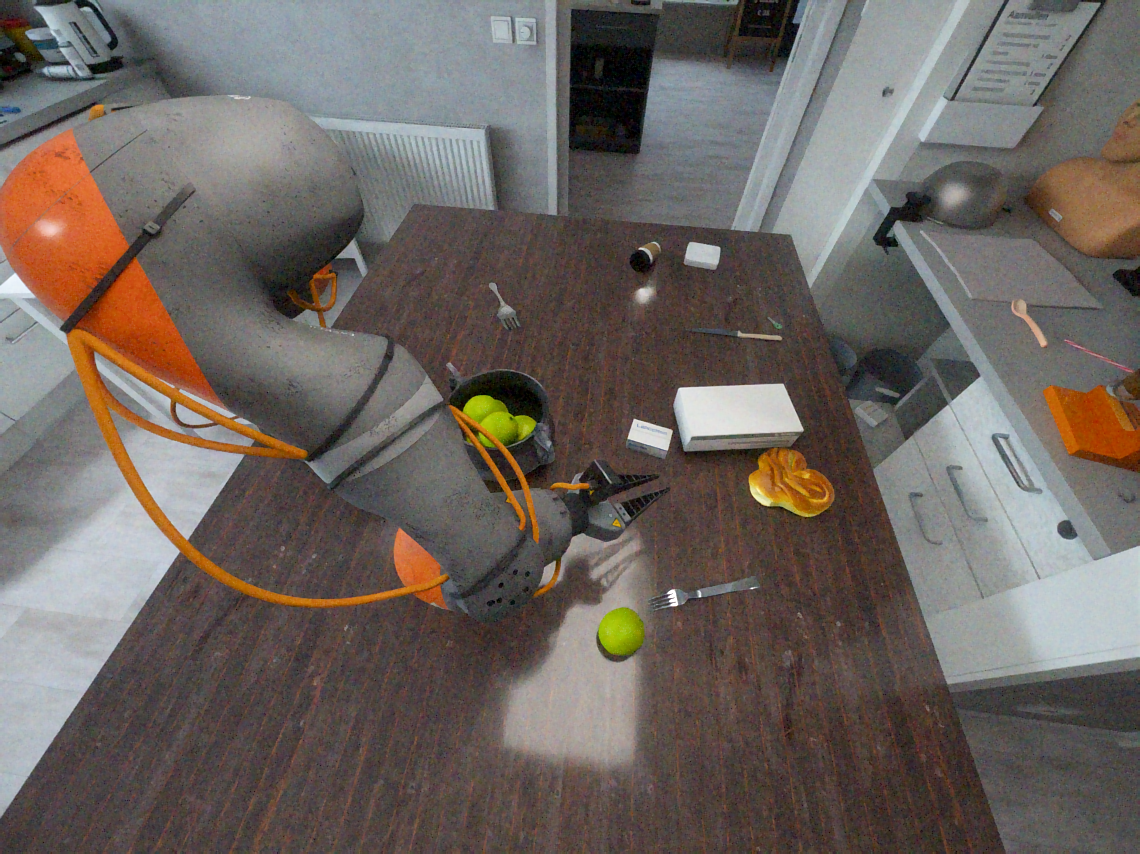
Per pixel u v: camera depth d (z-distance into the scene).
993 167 1.220
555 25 1.701
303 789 0.583
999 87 1.180
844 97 1.621
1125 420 0.766
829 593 0.751
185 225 0.272
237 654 0.676
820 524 0.828
